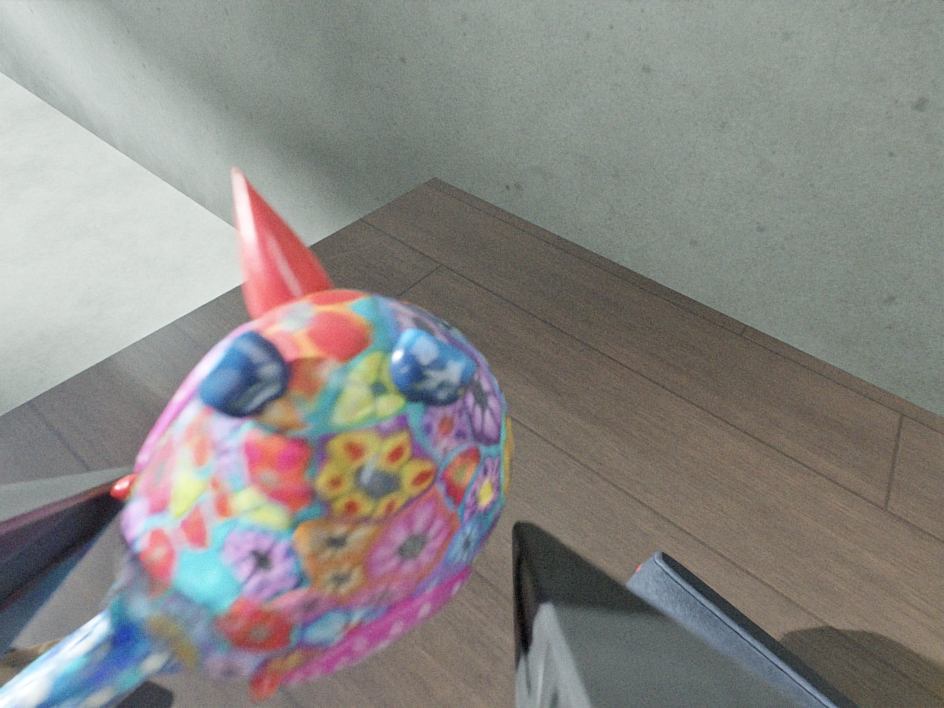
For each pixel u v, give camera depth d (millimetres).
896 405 469
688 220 737
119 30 1492
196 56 1311
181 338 456
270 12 1045
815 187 615
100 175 1937
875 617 337
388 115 998
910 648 325
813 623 331
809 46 546
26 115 2216
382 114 1007
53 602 305
